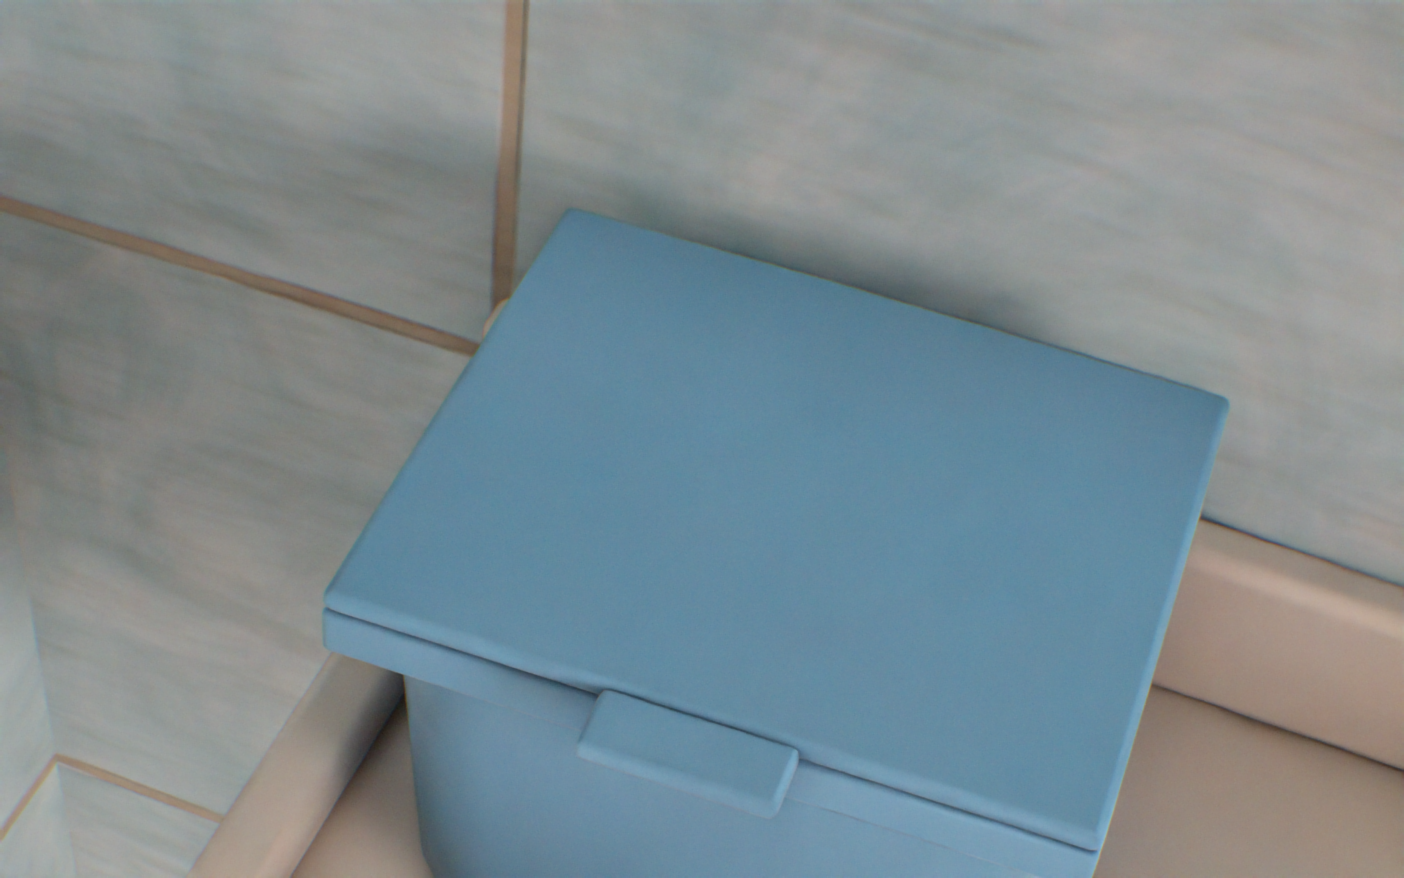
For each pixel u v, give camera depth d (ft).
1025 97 1.074
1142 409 1.072
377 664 0.972
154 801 1.711
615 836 1.024
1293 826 1.211
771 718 0.935
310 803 1.126
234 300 1.334
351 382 1.348
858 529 1.005
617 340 1.064
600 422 1.030
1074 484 1.036
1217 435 1.068
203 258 1.319
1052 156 1.091
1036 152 1.093
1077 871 0.930
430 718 1.015
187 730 1.636
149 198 1.301
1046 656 0.971
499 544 0.979
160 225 1.312
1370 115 1.019
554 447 1.018
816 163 1.139
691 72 1.126
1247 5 1.003
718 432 1.033
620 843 1.027
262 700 1.583
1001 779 0.928
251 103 1.229
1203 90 1.040
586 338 1.063
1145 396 1.077
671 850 1.019
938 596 0.985
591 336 1.064
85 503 1.504
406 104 1.196
